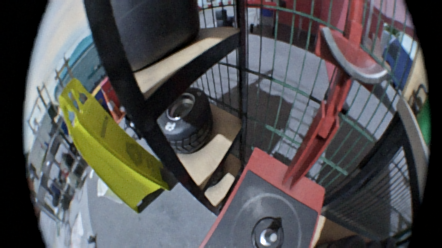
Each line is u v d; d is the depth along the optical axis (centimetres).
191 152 49.6
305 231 27.8
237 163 81.7
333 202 35.4
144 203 79.3
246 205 36.8
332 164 37.5
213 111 62.1
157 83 16.6
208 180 42.5
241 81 44.1
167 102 18.6
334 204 35.5
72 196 61.6
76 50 220.1
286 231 29.6
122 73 10.2
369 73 7.3
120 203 76.6
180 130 40.2
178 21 20.2
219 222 34.5
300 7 325.7
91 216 58.7
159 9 15.9
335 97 14.9
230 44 27.9
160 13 16.5
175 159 24.0
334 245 24.3
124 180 55.6
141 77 20.1
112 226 61.2
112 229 59.5
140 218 71.4
